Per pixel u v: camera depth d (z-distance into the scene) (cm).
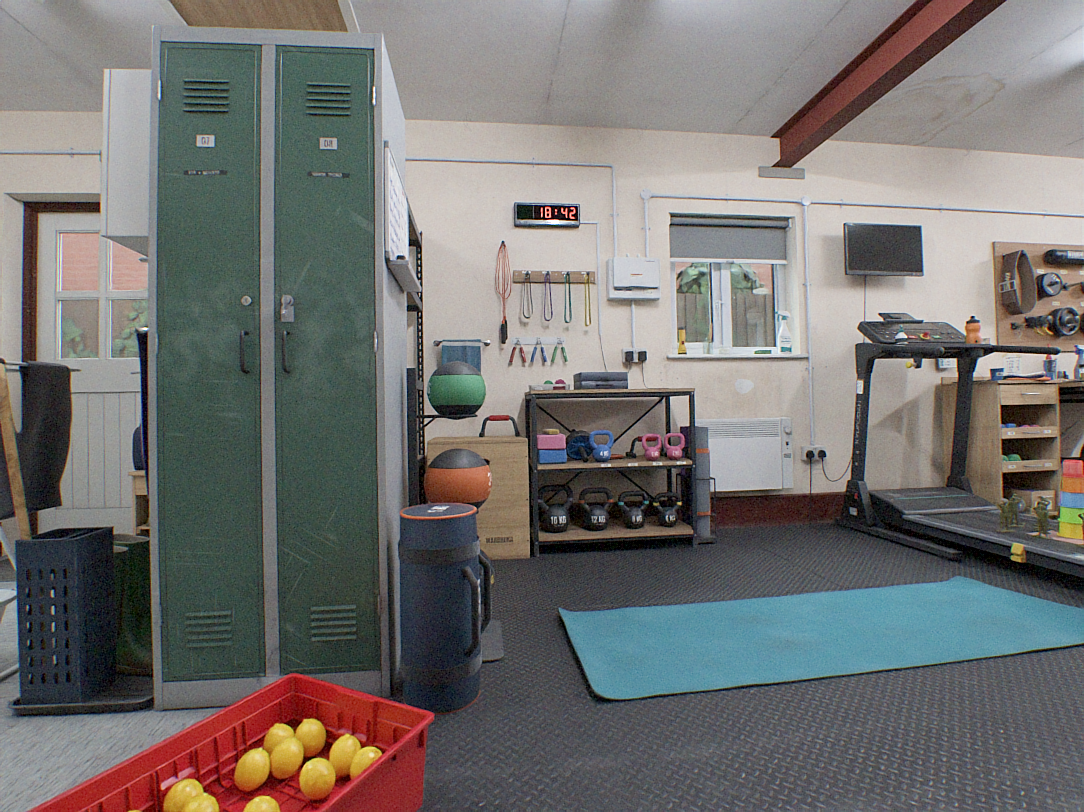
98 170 292.2
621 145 327.9
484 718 129.8
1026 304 350.7
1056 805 94.5
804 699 134.6
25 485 151.2
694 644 167.0
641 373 326.8
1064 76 272.8
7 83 262.4
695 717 128.3
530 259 320.0
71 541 133.1
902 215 349.9
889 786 102.1
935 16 219.1
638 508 290.5
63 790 103.5
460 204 315.7
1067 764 105.3
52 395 162.1
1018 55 256.6
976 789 99.9
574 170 324.2
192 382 135.6
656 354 328.1
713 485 320.4
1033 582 214.2
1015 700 129.7
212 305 136.5
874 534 296.6
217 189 137.1
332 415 139.6
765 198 336.0
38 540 131.9
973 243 355.9
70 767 110.7
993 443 309.5
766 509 331.4
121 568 153.5
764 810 97.3
